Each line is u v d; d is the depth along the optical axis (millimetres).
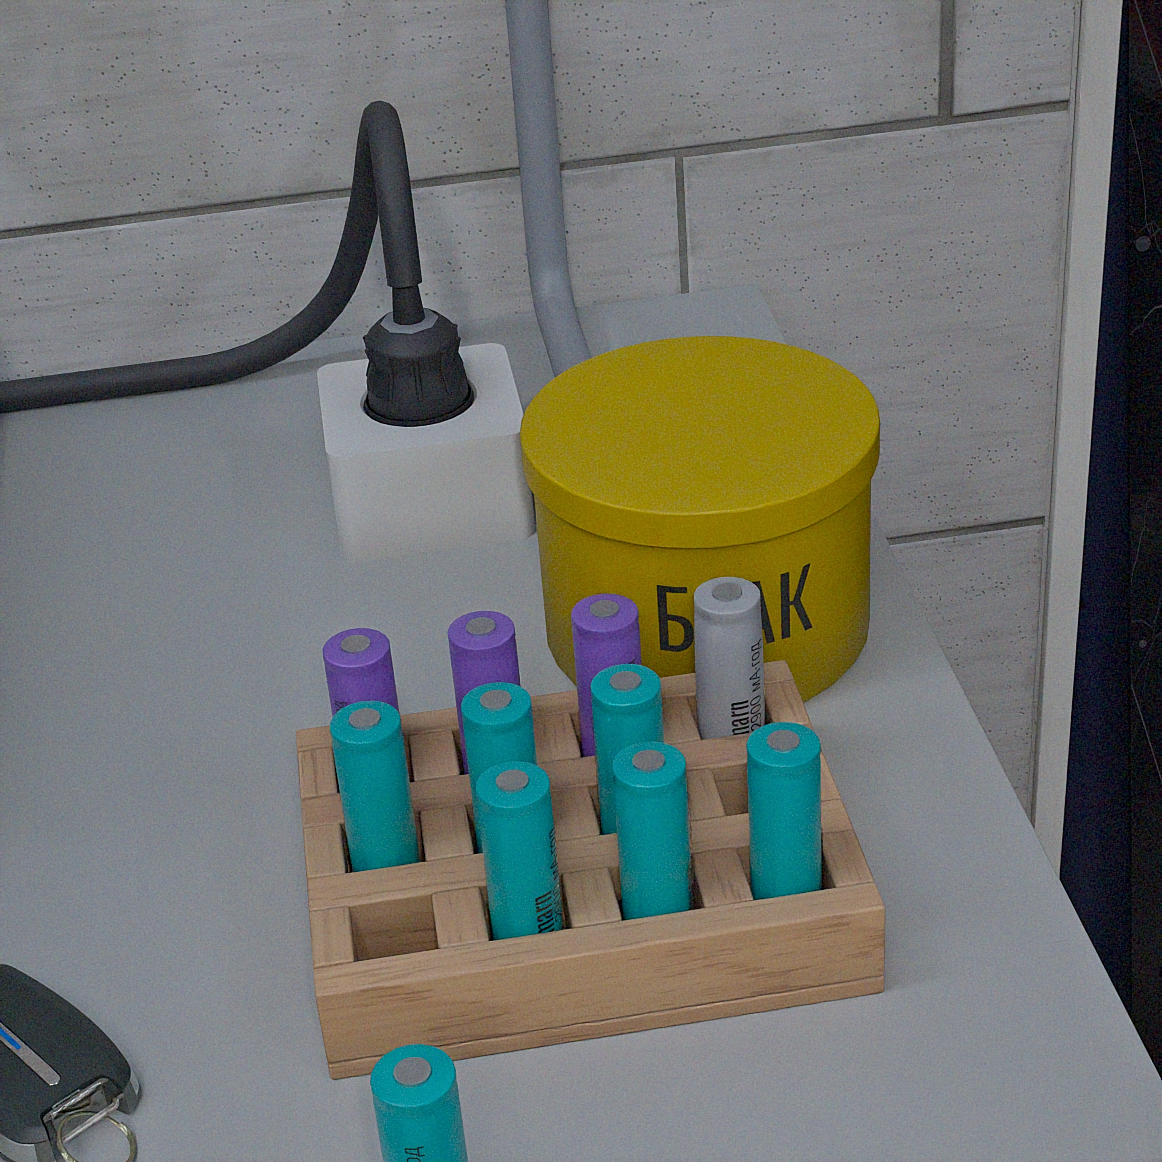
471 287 903
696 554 635
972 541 1010
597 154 881
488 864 550
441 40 846
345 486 743
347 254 844
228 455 827
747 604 599
